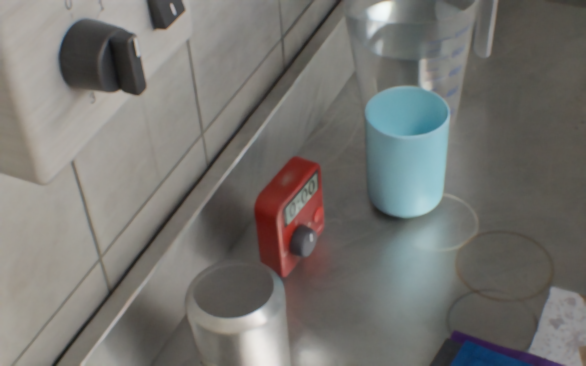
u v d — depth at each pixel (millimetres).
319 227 800
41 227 575
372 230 811
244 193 799
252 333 622
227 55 752
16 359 589
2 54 396
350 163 879
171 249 699
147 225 701
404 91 792
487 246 788
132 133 648
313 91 891
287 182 737
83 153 598
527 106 928
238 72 778
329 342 722
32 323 592
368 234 808
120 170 645
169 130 696
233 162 767
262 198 726
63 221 596
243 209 806
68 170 587
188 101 712
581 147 877
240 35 764
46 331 610
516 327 722
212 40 722
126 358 675
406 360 705
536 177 849
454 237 799
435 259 781
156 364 716
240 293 693
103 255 655
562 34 1020
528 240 791
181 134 715
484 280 760
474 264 774
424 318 734
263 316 623
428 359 704
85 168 604
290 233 750
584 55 988
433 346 713
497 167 863
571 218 807
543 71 971
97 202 628
